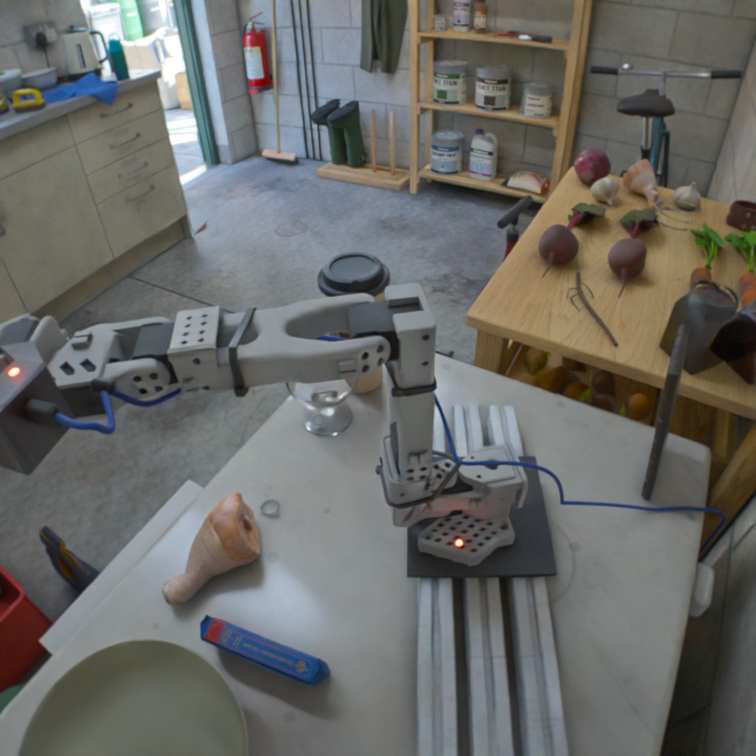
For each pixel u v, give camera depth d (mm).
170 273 2563
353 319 327
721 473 709
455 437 585
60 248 2125
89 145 2076
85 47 2156
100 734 380
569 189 1019
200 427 1795
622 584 474
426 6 2608
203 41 3089
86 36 2143
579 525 526
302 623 462
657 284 761
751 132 1531
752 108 1623
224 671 428
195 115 3464
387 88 3037
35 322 302
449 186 3209
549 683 384
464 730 388
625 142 2555
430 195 3111
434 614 439
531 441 612
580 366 926
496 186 2863
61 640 460
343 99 3231
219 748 376
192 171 3603
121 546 1450
